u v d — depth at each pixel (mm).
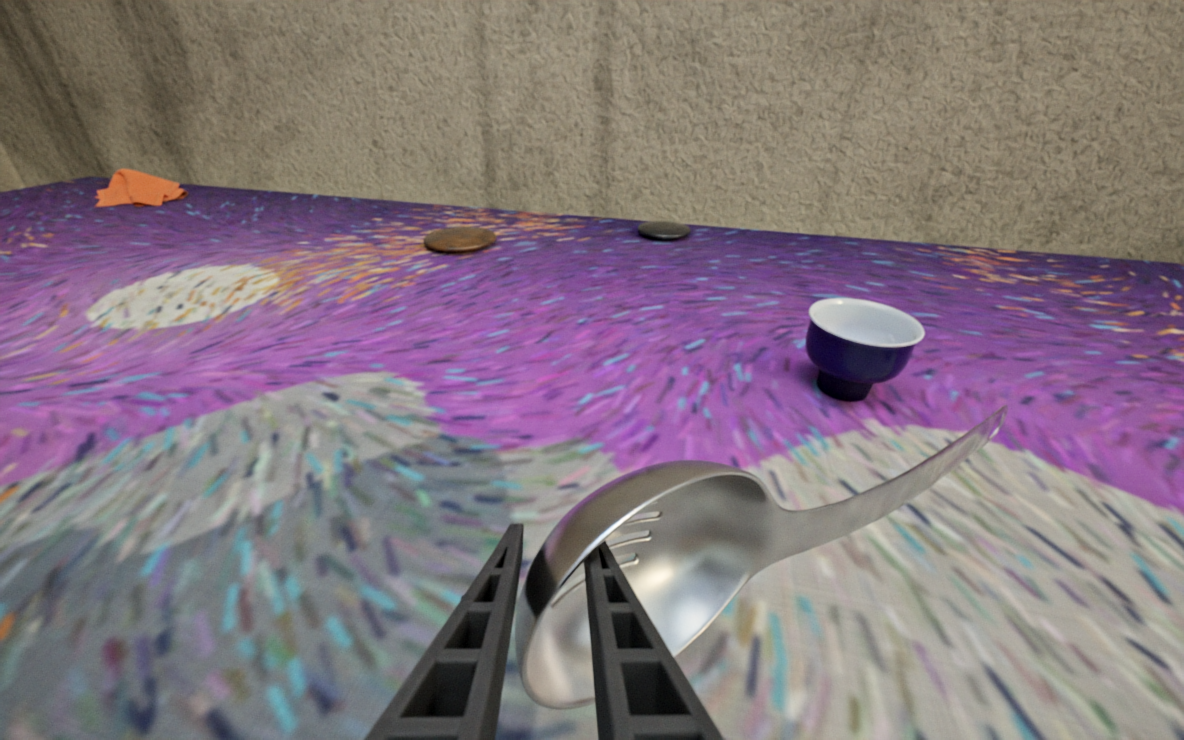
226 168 1025
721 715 194
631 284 565
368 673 205
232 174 1029
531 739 186
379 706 195
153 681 202
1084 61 631
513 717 192
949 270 617
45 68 1011
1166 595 241
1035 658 214
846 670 209
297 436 332
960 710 197
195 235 694
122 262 601
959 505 288
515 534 135
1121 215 701
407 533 266
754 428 346
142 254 626
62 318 473
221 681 202
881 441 336
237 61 905
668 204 845
